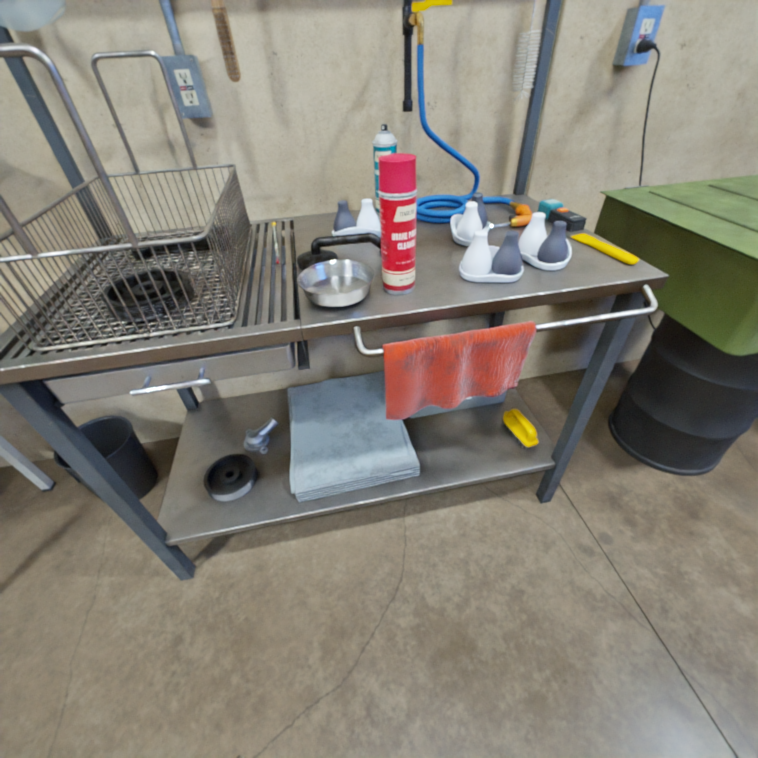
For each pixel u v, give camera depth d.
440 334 1.596
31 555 1.292
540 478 1.441
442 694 0.971
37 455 1.585
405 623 1.094
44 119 0.888
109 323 0.708
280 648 1.060
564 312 1.653
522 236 0.846
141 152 1.007
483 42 1.001
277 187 1.123
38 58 0.430
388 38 0.958
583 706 0.942
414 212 0.667
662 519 1.299
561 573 1.180
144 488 1.436
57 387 0.705
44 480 1.462
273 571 1.220
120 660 1.054
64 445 0.770
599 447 1.540
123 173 0.953
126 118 0.957
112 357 0.645
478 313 0.738
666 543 1.237
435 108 1.074
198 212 1.124
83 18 0.836
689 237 0.893
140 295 0.726
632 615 1.087
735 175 1.394
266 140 1.044
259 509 1.139
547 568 1.193
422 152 1.140
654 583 1.148
